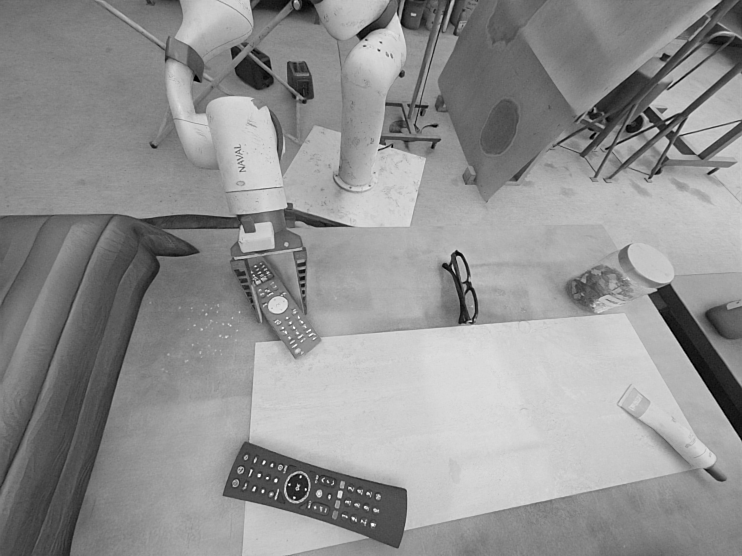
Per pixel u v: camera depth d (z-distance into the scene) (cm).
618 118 196.0
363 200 74.5
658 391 47.9
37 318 26.4
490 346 47.6
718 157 228.8
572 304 54.4
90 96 185.0
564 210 195.2
